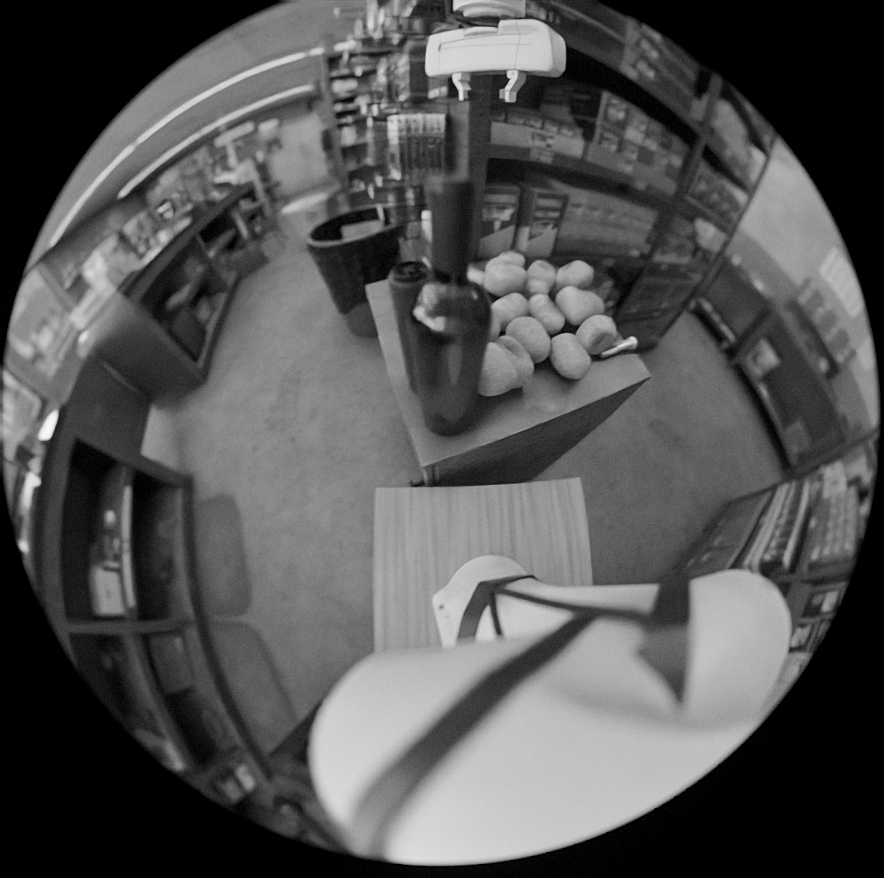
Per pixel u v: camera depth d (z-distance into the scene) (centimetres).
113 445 55.2
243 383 144.0
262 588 88.1
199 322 148.4
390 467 117.7
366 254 101.1
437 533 39.6
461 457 37.1
